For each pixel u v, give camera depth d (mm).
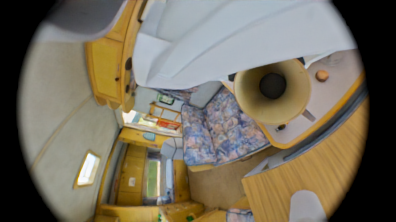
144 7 228
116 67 418
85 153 410
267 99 125
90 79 392
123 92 583
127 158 1506
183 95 961
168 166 1805
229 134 708
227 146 673
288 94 57
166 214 574
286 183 110
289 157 301
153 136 1590
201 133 867
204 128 956
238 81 92
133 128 1492
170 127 3226
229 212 329
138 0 166
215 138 841
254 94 130
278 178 141
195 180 1363
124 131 1323
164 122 2810
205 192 1018
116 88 538
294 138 157
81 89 330
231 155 603
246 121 600
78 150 320
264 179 180
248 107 90
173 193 1177
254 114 78
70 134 251
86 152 425
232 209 346
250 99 109
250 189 200
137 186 1170
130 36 312
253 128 525
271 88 127
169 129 3121
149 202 1051
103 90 514
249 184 216
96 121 621
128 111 858
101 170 674
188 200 1130
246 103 95
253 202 158
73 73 214
